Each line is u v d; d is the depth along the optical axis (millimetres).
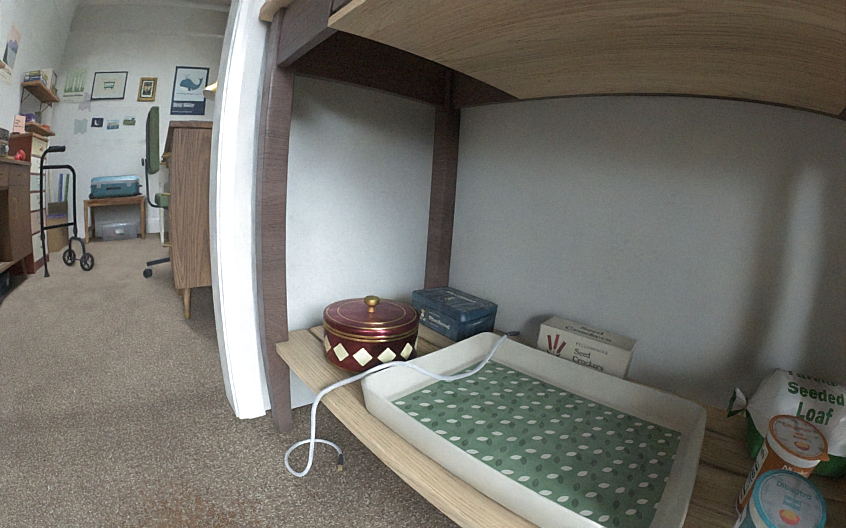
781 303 335
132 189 2675
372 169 802
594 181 605
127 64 2602
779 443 161
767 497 114
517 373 549
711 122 409
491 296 825
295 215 703
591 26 296
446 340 689
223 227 600
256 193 578
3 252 978
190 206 1100
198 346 982
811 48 122
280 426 653
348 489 527
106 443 474
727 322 418
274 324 607
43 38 1397
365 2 310
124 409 597
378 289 881
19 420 391
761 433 244
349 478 555
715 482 243
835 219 241
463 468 312
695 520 203
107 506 333
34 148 1281
